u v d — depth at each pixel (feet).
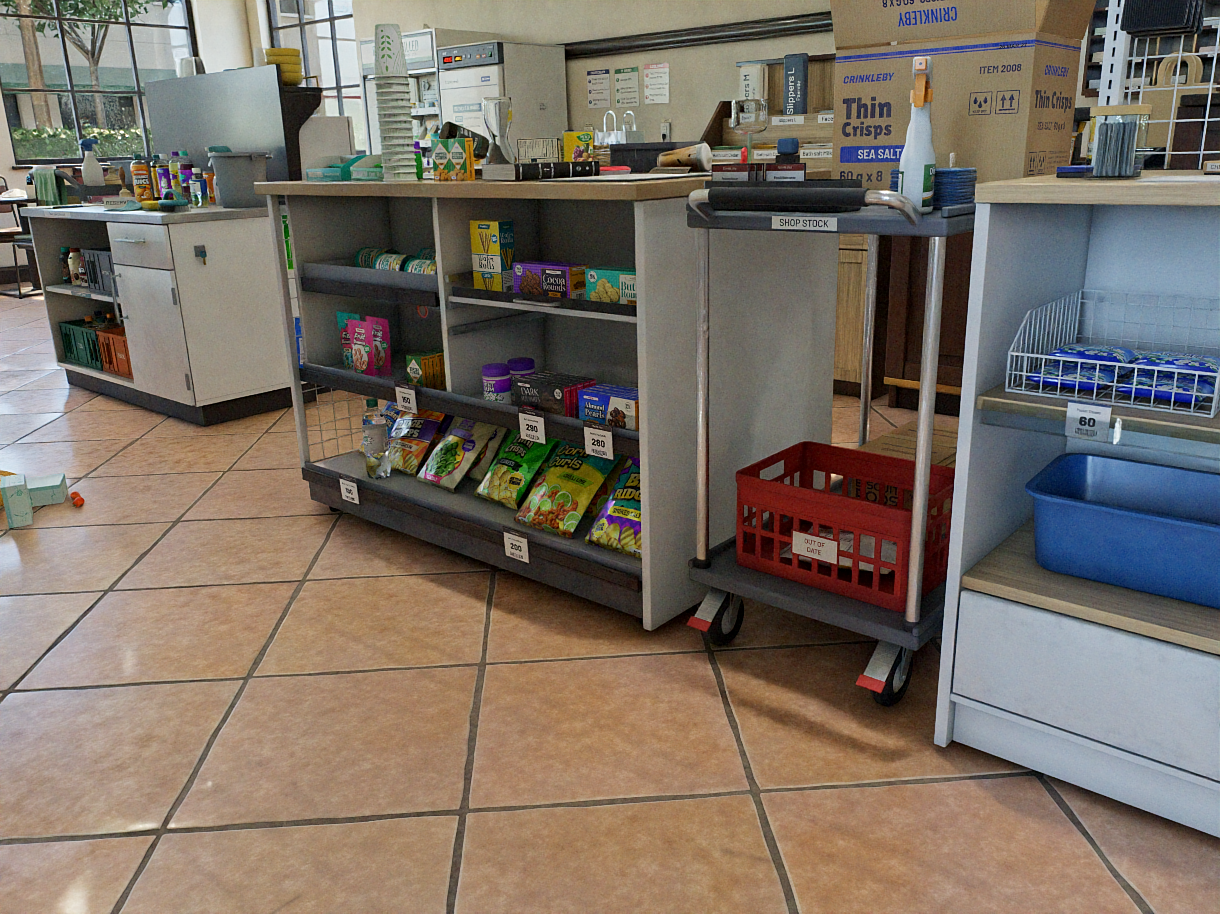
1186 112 9.236
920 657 6.248
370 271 7.872
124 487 9.941
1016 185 4.298
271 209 8.289
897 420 11.548
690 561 6.351
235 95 13.022
